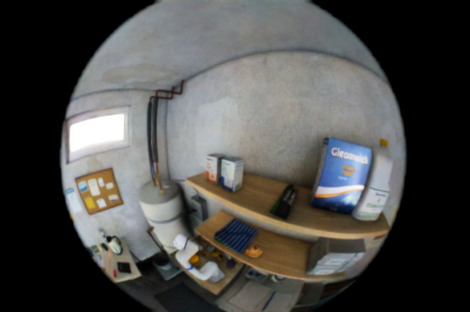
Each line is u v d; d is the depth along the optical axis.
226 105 0.594
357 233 0.096
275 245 0.450
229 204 0.337
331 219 0.202
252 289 0.347
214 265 0.463
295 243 0.434
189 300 0.362
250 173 0.585
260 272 0.551
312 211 0.261
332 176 0.234
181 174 1.031
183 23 0.148
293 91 0.382
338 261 0.121
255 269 0.583
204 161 0.780
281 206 0.252
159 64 0.420
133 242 0.690
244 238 0.492
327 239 0.253
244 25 0.201
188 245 0.478
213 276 0.466
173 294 0.375
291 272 0.253
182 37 0.242
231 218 0.687
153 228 0.703
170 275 0.705
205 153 0.759
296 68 0.337
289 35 0.205
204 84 0.663
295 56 0.314
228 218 0.686
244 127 0.558
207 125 0.704
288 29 0.168
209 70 0.616
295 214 0.263
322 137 0.354
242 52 0.416
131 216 0.764
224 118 0.618
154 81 0.639
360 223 0.120
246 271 0.580
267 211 0.289
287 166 0.467
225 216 0.704
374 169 0.114
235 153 0.617
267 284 0.413
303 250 0.368
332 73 0.239
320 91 0.310
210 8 0.092
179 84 0.835
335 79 0.241
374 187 0.106
